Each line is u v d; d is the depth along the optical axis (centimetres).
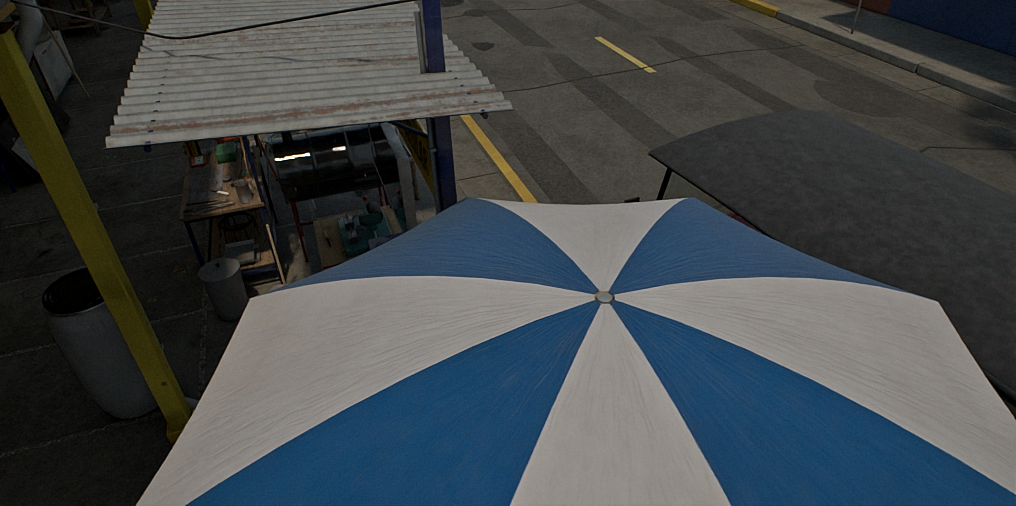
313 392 136.8
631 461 109.4
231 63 226.9
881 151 333.3
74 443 404.7
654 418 113.6
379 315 150.2
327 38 256.3
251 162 469.8
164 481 139.7
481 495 107.7
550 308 133.5
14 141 679.6
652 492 106.0
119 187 680.2
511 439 113.1
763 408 118.2
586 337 125.8
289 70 221.5
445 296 146.1
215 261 491.8
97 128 809.1
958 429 130.7
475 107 202.0
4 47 263.2
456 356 127.7
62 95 907.7
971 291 237.6
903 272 249.8
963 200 289.3
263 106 194.3
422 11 213.5
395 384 126.4
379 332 145.0
